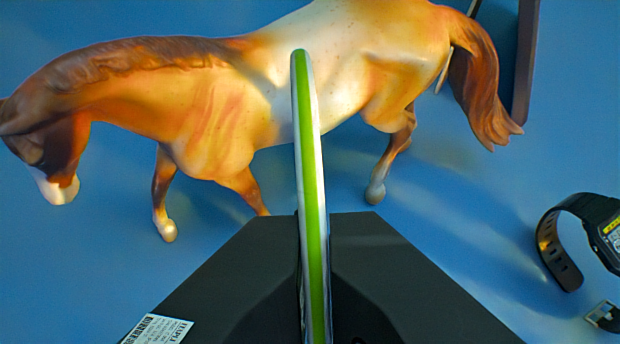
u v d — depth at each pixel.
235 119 0.172
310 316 0.090
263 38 0.172
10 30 0.392
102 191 0.285
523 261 0.247
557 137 0.295
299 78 0.096
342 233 0.085
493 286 0.241
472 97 0.229
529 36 0.242
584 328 0.223
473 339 0.056
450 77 0.228
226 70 0.160
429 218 0.266
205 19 0.376
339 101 0.178
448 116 0.307
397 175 0.283
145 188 0.285
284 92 0.174
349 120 0.308
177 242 0.264
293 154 0.295
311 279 0.086
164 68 0.148
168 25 0.374
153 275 0.253
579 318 0.226
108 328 0.236
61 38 0.377
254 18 0.373
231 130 0.174
